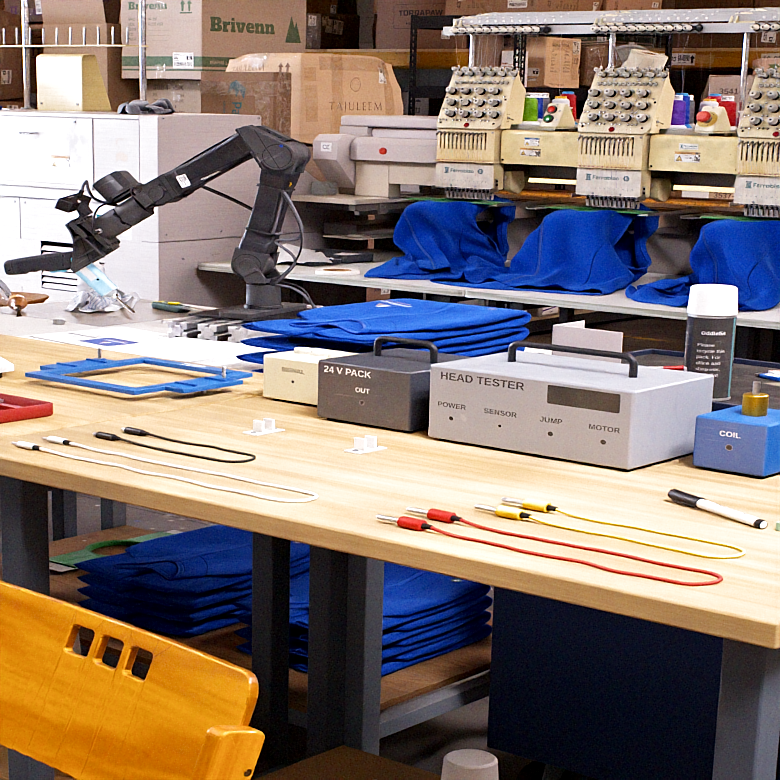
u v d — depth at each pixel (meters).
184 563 3.262
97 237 3.347
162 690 1.473
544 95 5.548
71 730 1.541
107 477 1.932
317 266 5.478
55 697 1.565
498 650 2.788
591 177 5.113
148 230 5.448
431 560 1.653
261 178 3.244
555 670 2.724
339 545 1.724
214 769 1.351
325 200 5.664
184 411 2.332
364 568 2.660
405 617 2.973
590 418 2.011
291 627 2.991
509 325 2.844
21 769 2.187
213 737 1.355
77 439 2.137
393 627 2.979
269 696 2.665
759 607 1.478
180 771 1.427
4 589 1.640
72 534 4.042
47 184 5.690
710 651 2.542
